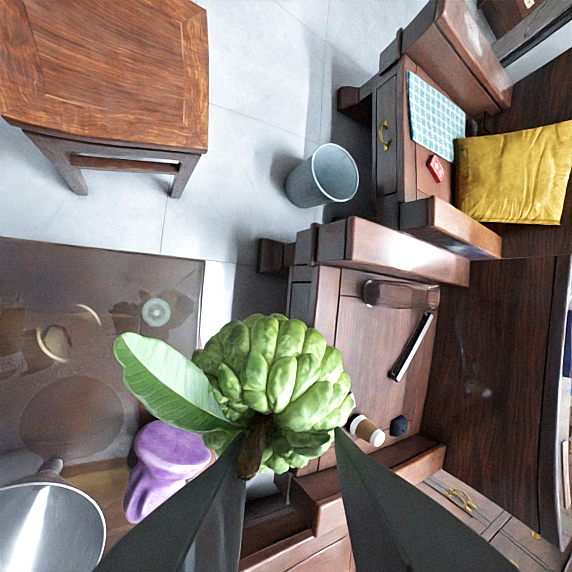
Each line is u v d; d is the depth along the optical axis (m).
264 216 1.012
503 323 0.737
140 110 0.445
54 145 0.436
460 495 1.257
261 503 1.028
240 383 0.105
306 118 1.082
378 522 0.058
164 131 0.470
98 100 0.412
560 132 0.808
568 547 1.092
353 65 1.210
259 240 0.997
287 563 0.676
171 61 0.465
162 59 0.457
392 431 0.847
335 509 0.589
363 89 1.077
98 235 0.741
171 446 0.288
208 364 0.115
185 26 0.473
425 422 0.941
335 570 0.779
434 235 0.833
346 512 0.090
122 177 0.762
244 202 0.969
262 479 1.065
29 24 0.373
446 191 0.970
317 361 0.113
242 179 0.960
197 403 0.100
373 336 0.776
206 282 0.919
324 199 0.917
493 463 0.720
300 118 1.067
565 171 0.801
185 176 0.661
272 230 1.031
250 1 0.926
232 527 0.080
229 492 0.081
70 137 0.407
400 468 0.725
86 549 0.214
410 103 0.828
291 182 0.985
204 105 0.503
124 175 0.764
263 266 0.969
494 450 0.721
